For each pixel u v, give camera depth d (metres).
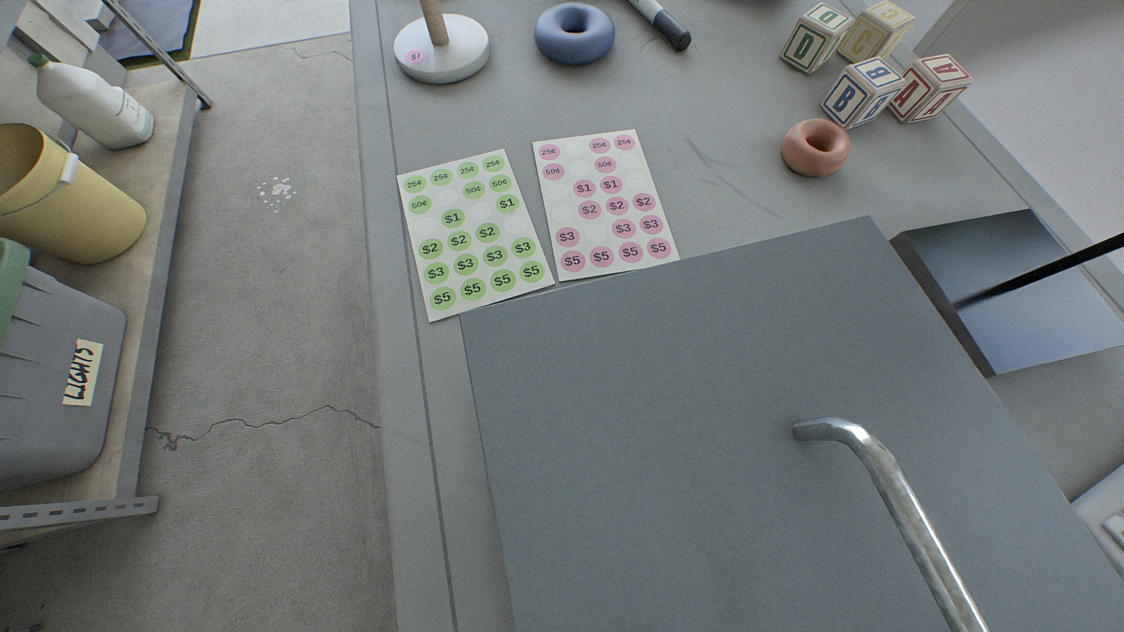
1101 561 0.136
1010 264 0.266
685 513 0.142
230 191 1.240
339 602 0.810
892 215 0.310
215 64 1.488
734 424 0.155
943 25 0.450
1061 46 0.433
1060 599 0.132
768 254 0.187
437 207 0.308
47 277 0.795
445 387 0.253
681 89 0.367
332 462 0.919
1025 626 0.129
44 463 0.730
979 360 0.242
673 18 0.381
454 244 0.294
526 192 0.316
